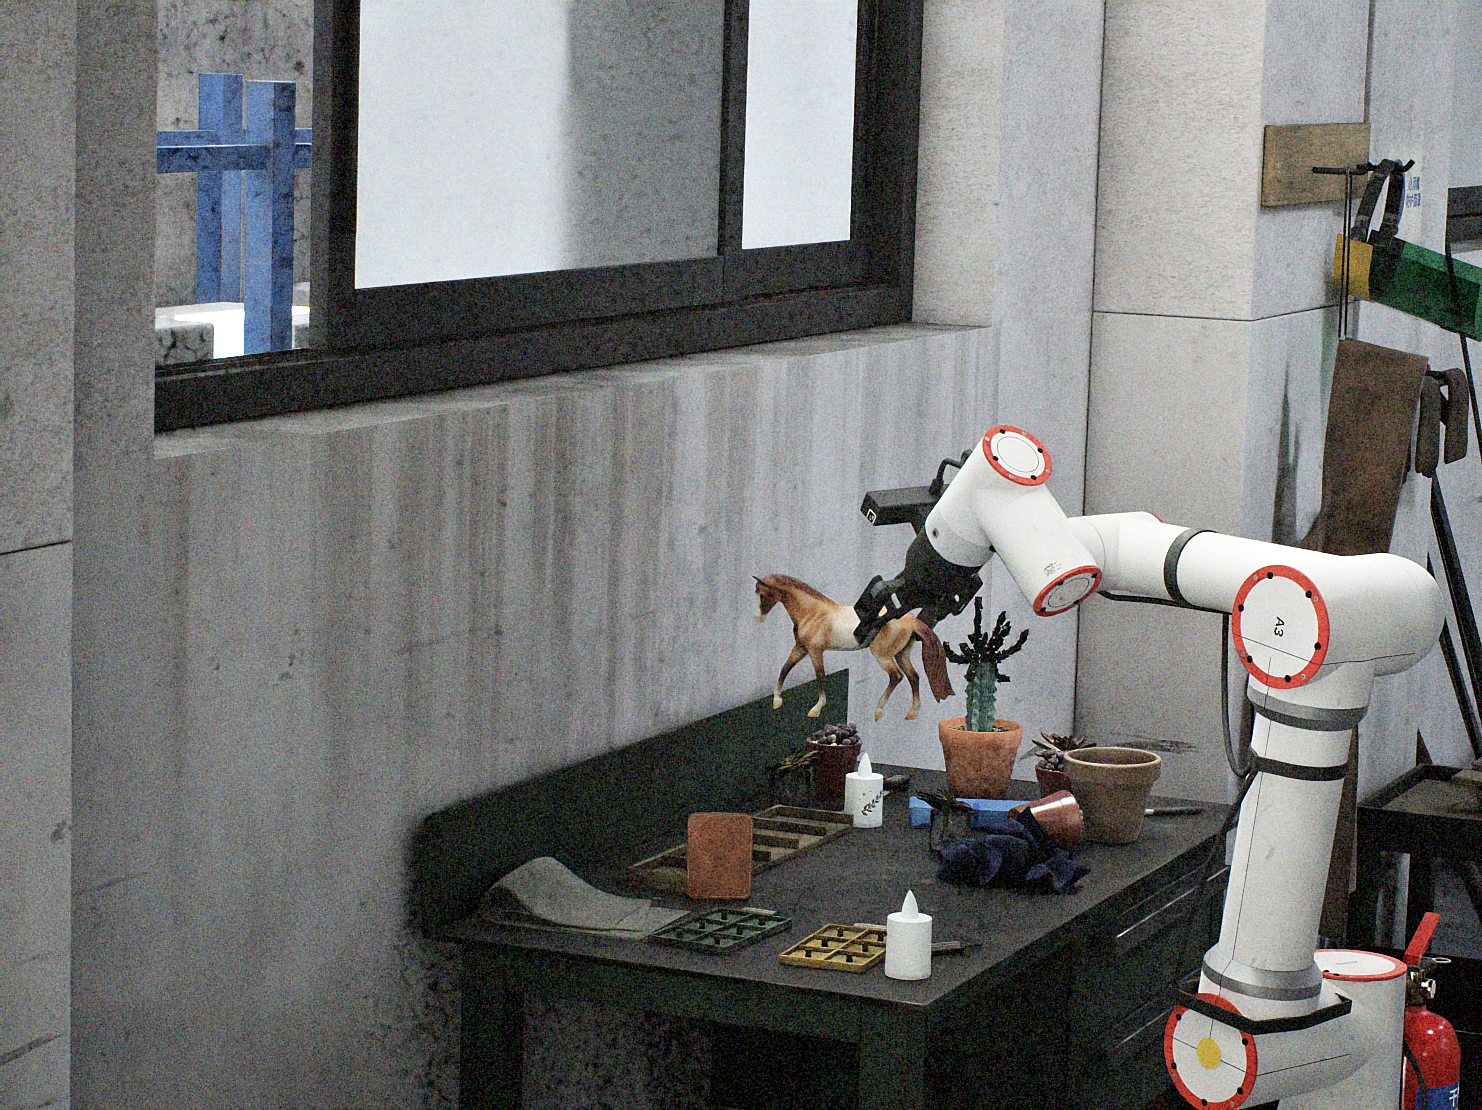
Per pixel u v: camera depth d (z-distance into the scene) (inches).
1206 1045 139.23
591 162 171.99
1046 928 154.18
